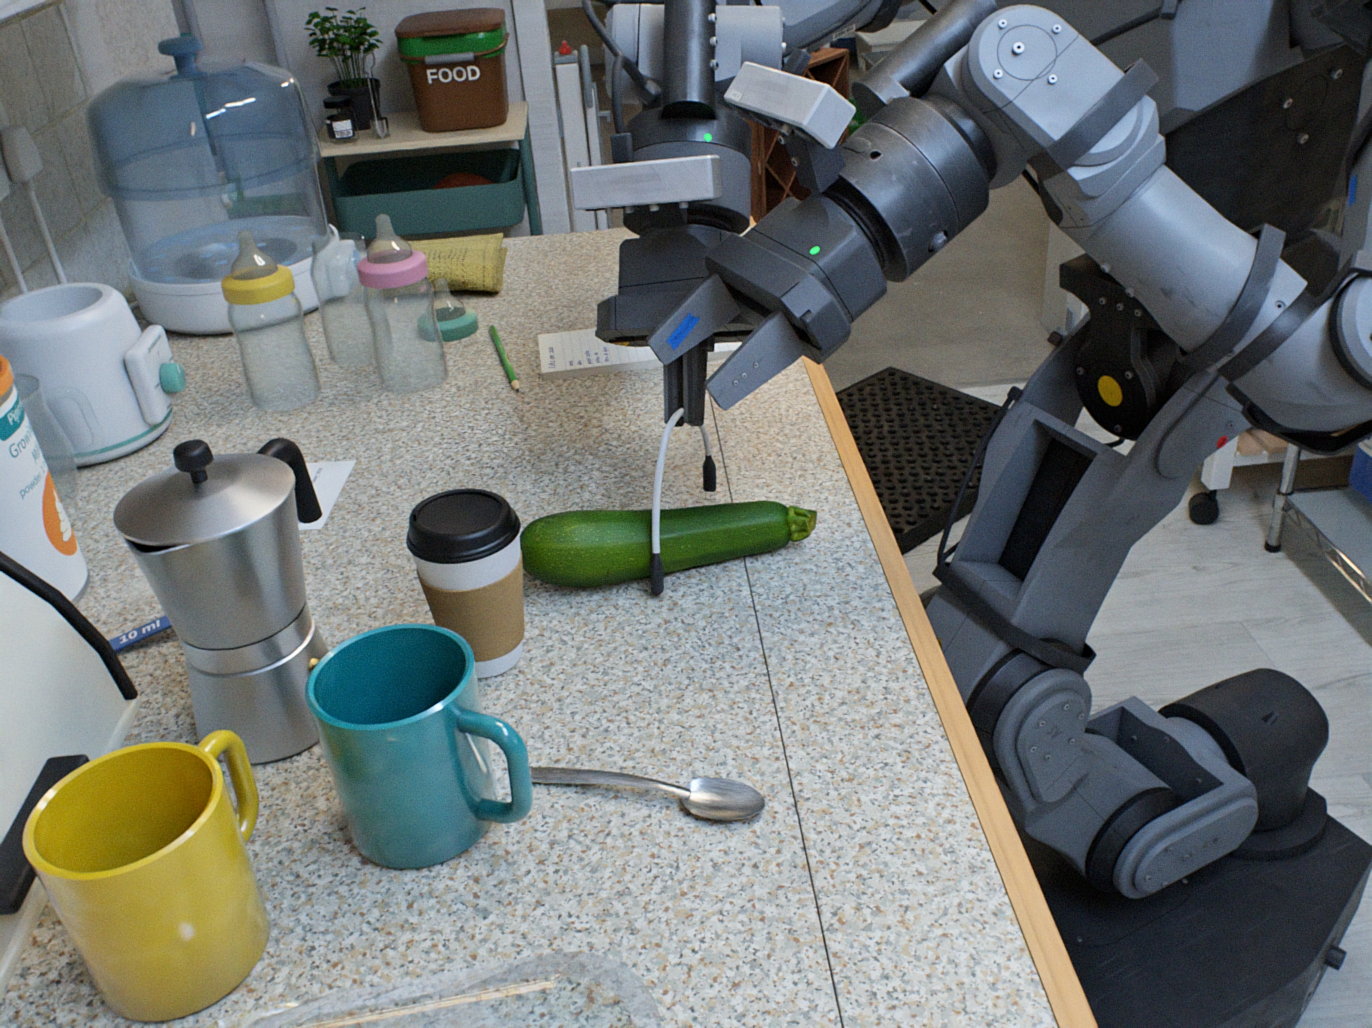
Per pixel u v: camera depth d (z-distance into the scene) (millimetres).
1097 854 1356
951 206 704
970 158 697
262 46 2487
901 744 662
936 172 694
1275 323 684
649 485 923
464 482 947
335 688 613
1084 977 1372
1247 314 681
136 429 1017
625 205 742
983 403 2922
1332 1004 1510
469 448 996
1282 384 691
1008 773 1156
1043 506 1173
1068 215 717
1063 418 1205
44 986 564
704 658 738
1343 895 1443
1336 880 1463
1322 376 677
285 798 659
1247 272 685
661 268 810
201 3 2437
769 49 812
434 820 593
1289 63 839
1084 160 678
